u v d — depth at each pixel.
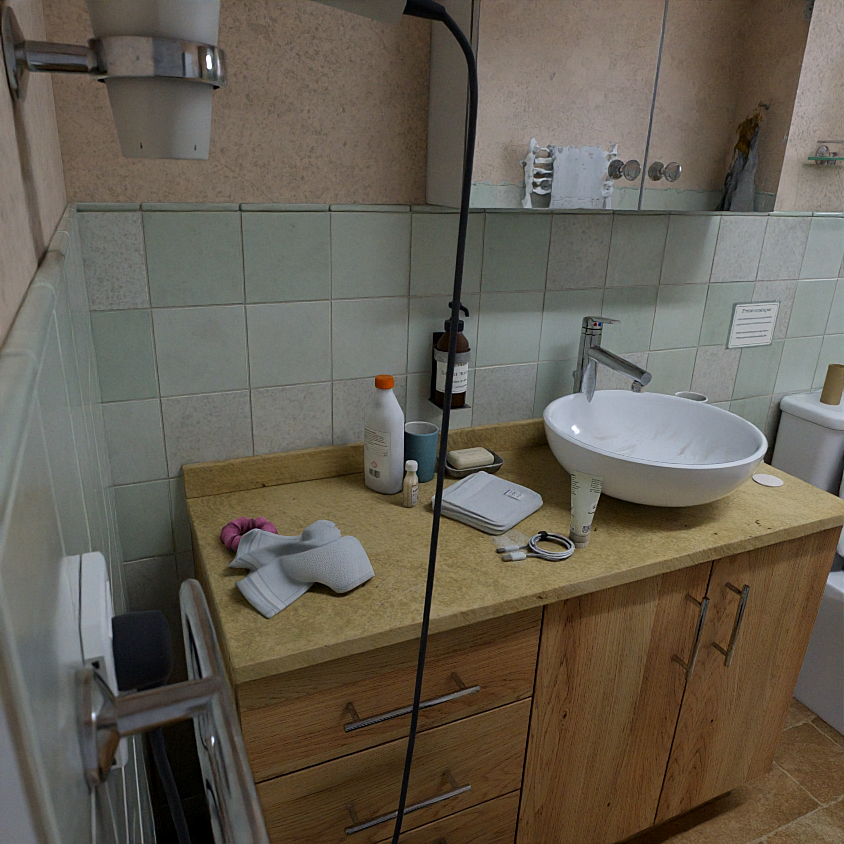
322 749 0.943
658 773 1.326
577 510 1.079
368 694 0.943
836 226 1.674
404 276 1.251
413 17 1.114
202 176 1.067
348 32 1.082
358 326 1.248
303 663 0.854
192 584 0.349
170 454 1.185
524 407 1.466
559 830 1.252
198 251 1.092
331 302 1.212
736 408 1.749
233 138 1.066
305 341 1.216
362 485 1.282
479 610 0.947
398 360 1.305
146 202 1.039
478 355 1.375
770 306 1.666
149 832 0.716
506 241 1.312
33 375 0.234
